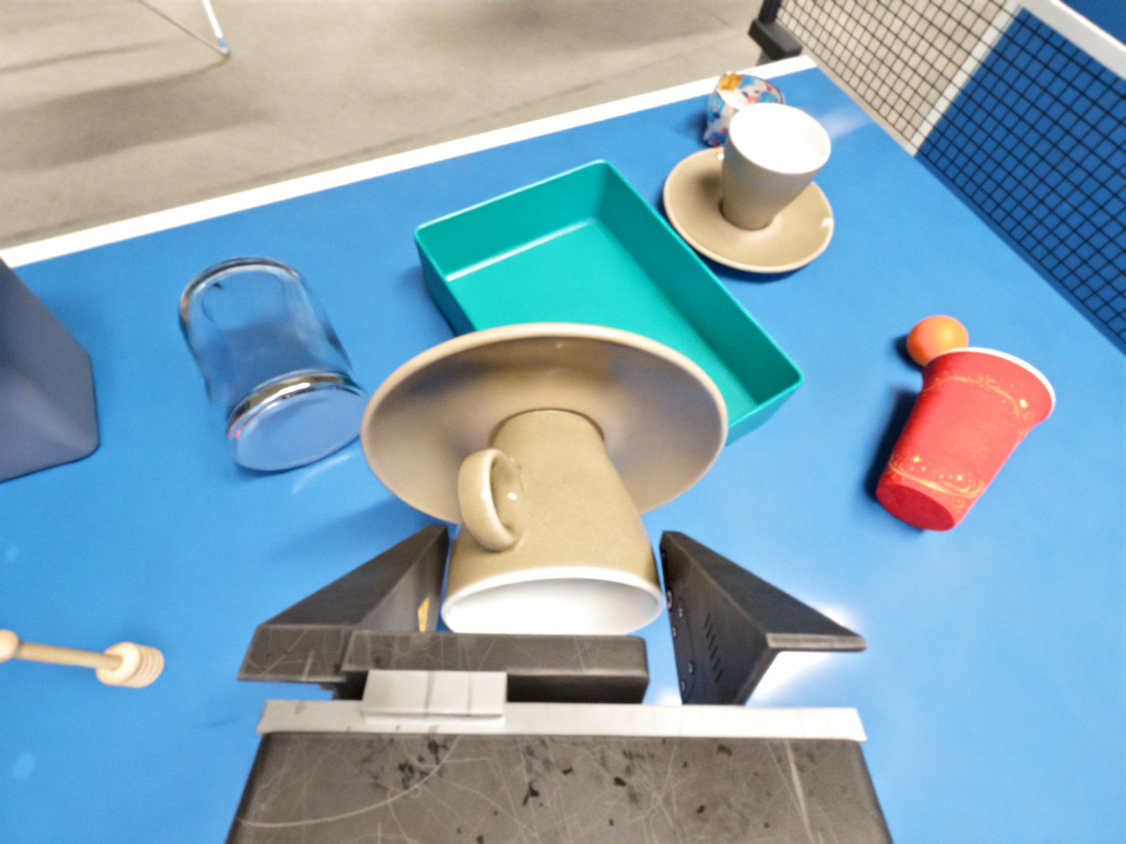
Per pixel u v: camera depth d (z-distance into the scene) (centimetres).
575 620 23.8
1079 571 39.5
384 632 10.1
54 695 31.3
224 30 182.1
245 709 31.8
